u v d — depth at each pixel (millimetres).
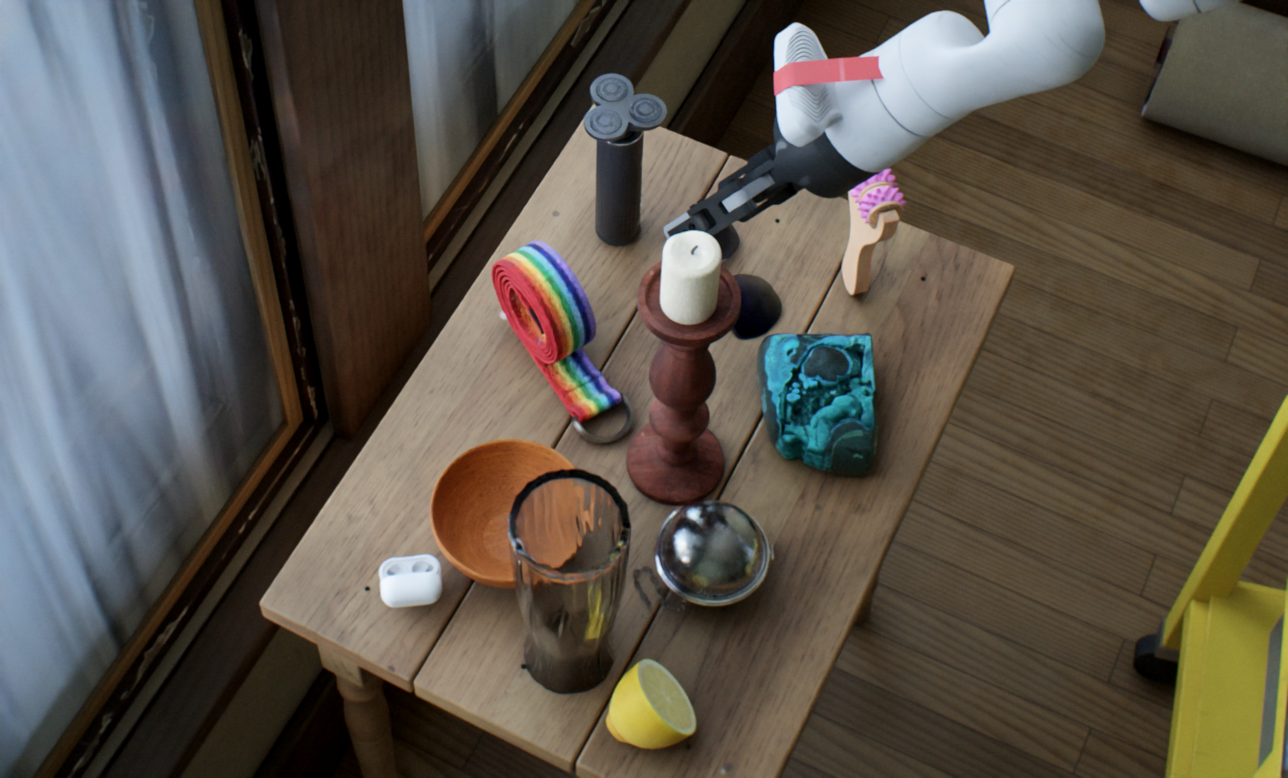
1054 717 1995
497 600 1441
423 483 1509
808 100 1282
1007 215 2437
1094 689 2014
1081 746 1972
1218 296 2346
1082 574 2105
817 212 1676
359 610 1437
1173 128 2524
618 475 1510
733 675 1397
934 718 2000
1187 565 2107
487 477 1483
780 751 1357
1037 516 2155
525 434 1536
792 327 1598
